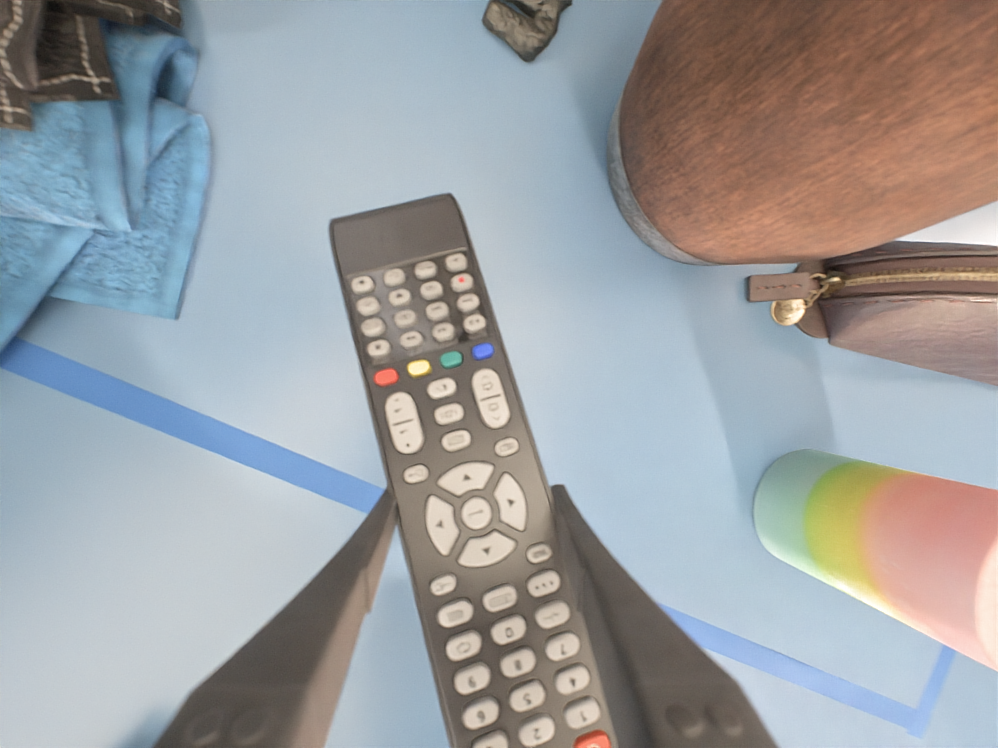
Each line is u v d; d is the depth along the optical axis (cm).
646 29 22.1
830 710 26.7
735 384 24.1
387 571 20.7
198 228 18.3
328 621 8.0
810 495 21.7
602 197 22.0
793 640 25.8
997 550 15.1
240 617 19.4
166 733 6.0
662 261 22.9
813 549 21.1
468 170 20.5
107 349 17.9
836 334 24.2
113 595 18.3
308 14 18.8
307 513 19.8
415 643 21.1
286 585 19.7
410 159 20.0
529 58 20.5
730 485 24.4
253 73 18.5
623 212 21.8
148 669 18.7
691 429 23.7
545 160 21.3
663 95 15.1
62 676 18.1
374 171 19.7
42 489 17.6
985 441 28.3
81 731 18.3
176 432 18.5
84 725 18.3
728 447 24.2
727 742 6.1
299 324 19.3
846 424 25.9
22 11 13.1
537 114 21.1
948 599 15.8
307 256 19.3
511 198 21.0
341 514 20.1
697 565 24.2
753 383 24.4
